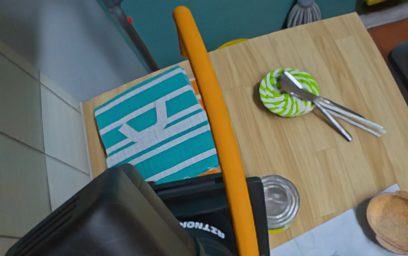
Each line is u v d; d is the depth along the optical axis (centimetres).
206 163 52.3
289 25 124.1
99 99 66.0
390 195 45.0
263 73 56.4
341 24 53.1
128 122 57.7
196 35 8.1
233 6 116.5
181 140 54.1
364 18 129.3
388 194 44.6
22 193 41.8
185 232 13.1
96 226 7.6
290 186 42.9
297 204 42.3
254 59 57.3
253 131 55.5
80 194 9.6
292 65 55.0
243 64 57.8
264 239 21.9
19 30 50.1
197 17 119.9
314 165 51.7
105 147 58.4
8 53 44.5
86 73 76.5
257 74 56.7
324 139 51.7
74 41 73.6
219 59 59.4
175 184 21.9
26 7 53.7
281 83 49.4
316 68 53.6
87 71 77.5
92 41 86.4
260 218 21.0
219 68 59.1
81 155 61.8
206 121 53.5
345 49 52.4
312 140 52.3
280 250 51.5
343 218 49.2
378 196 45.0
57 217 9.2
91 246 7.7
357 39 51.9
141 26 118.7
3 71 42.6
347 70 51.9
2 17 45.5
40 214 44.6
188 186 21.7
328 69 52.9
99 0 100.0
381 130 47.4
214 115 7.8
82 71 74.3
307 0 107.7
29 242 9.3
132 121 57.4
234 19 124.5
